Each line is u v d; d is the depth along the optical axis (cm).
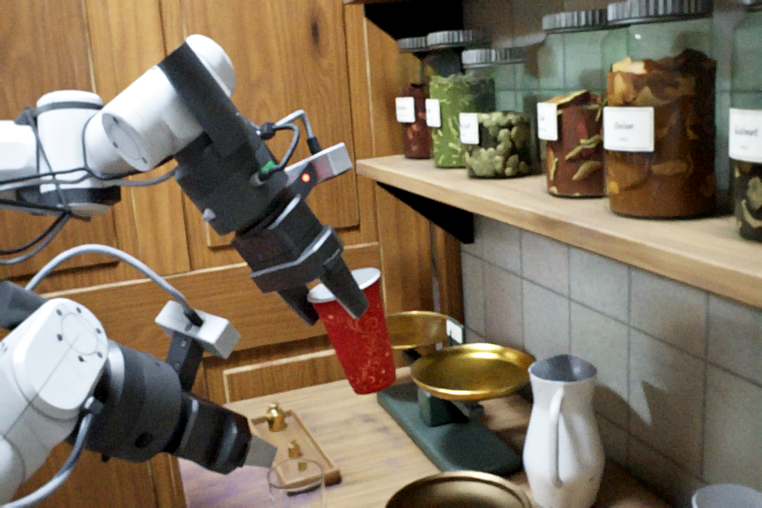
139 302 141.6
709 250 59.3
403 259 156.5
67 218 86.3
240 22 138.5
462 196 97.4
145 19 132.9
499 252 139.5
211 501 108.1
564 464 95.3
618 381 108.9
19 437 50.6
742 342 84.6
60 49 129.8
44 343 54.3
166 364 68.6
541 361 101.4
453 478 82.9
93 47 132.2
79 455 50.5
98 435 61.2
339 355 80.1
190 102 65.8
